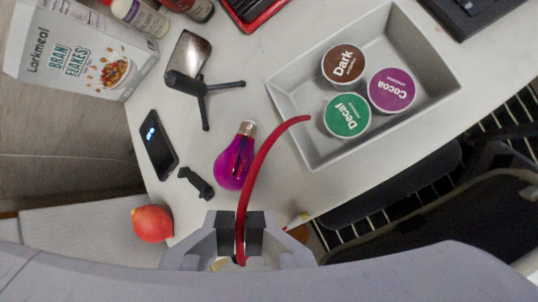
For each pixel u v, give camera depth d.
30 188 0.626
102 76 0.335
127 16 0.295
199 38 0.287
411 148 0.195
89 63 0.292
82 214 0.259
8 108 0.336
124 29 0.309
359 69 0.177
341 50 0.184
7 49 0.169
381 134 0.165
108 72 0.336
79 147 0.661
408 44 0.177
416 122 0.193
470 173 0.536
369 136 0.194
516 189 0.207
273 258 0.080
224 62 0.304
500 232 0.187
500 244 0.174
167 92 0.364
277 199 0.259
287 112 0.218
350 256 0.366
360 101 0.176
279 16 0.265
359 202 0.495
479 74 0.162
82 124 0.583
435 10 0.173
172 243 0.349
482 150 0.510
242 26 0.259
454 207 0.300
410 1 0.191
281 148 0.258
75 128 0.575
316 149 0.233
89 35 0.248
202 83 0.263
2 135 0.369
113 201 0.320
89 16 0.240
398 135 0.201
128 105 0.434
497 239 0.183
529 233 0.149
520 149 0.577
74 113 0.524
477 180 0.326
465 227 0.239
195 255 0.062
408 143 0.196
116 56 0.315
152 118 0.368
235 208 0.287
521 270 0.120
